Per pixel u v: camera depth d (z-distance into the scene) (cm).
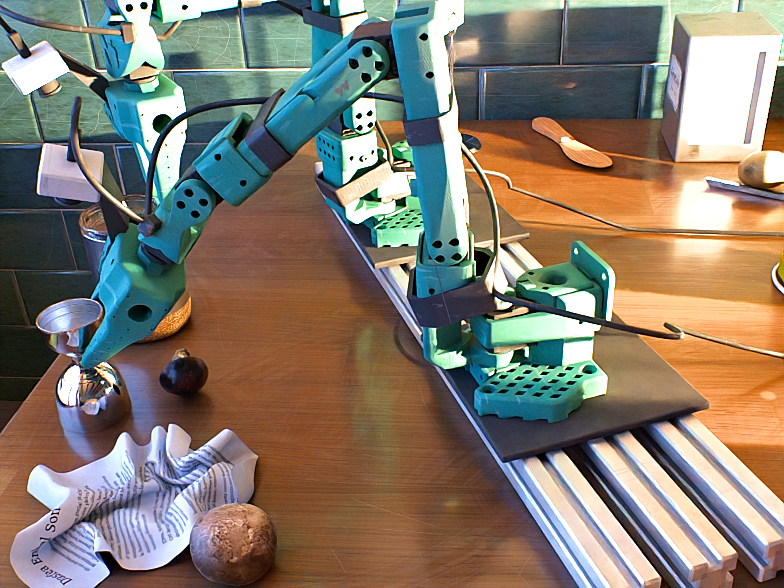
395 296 75.7
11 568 53.0
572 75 111.9
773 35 92.5
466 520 54.6
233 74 116.3
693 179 96.4
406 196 80.3
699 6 106.3
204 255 86.1
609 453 54.8
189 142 121.9
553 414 56.3
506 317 56.9
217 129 120.4
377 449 60.6
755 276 78.3
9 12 57.5
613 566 47.3
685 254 82.2
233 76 116.4
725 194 92.9
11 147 125.0
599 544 48.7
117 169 125.3
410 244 78.1
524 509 55.2
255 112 118.7
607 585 46.3
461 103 115.2
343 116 72.3
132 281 54.9
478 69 112.9
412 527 54.3
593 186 96.0
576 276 58.2
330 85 48.5
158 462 57.8
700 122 98.2
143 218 52.9
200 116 119.7
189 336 73.8
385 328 73.6
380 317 75.1
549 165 101.5
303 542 53.7
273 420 63.8
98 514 56.3
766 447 59.3
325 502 56.5
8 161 126.1
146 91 63.5
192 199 52.4
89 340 60.7
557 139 106.5
